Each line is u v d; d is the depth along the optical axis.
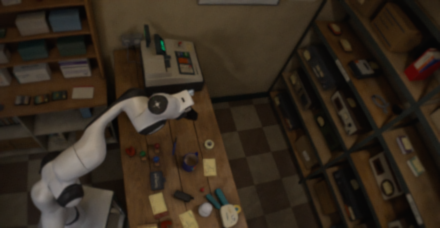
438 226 1.305
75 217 1.254
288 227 2.356
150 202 1.371
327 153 2.287
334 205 2.220
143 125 0.896
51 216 1.024
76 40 1.583
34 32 1.403
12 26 1.412
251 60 2.440
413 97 1.351
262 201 2.450
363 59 1.880
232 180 1.530
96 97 1.809
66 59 1.629
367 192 1.750
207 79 2.528
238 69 2.514
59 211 1.057
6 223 1.873
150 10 1.670
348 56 1.947
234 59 2.362
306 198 2.545
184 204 1.404
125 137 1.542
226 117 2.877
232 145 2.710
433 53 1.255
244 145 2.736
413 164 1.477
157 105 0.863
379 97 1.767
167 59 1.628
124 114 1.620
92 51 1.697
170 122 1.654
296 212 2.449
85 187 1.473
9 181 2.060
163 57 1.627
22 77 1.698
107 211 1.430
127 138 1.541
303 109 2.502
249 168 2.609
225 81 2.638
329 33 2.055
